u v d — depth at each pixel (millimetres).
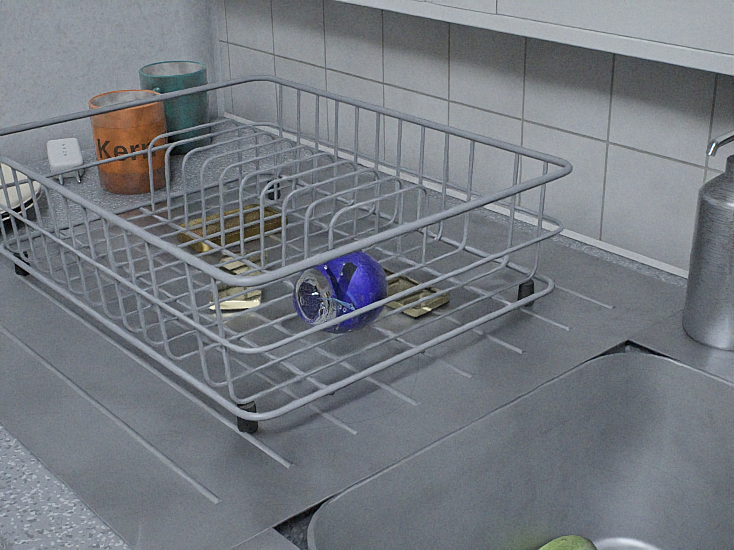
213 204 1104
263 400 744
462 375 770
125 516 628
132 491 650
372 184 861
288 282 874
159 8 1335
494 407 729
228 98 1395
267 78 1087
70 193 775
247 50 1329
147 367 789
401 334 782
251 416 682
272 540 604
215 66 1412
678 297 880
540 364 783
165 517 626
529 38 977
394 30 1113
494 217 1059
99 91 1315
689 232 905
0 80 1228
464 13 956
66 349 820
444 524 718
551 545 788
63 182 1174
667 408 797
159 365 793
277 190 1078
